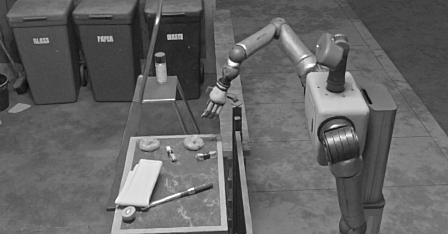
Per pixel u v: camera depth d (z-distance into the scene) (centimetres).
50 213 335.8
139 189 202.7
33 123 431.6
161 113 443.0
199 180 215.3
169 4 417.6
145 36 489.2
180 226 192.0
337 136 168.7
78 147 400.4
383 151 190.9
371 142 189.3
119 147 399.8
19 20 407.2
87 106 454.9
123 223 193.7
